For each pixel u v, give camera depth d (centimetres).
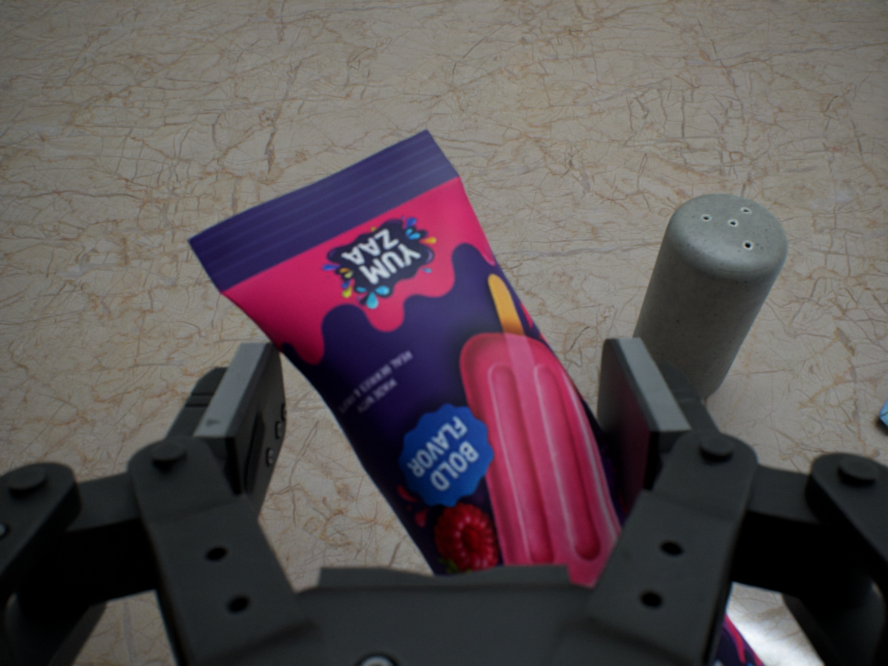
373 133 47.4
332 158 46.1
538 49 52.5
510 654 8.2
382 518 32.3
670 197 43.7
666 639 7.6
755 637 29.2
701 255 28.6
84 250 41.9
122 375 36.9
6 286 40.4
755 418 35.0
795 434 34.4
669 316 31.5
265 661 7.1
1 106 49.6
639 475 12.8
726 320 30.3
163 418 35.4
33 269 41.1
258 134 47.5
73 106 49.5
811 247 41.2
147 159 46.3
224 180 45.1
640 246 41.4
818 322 38.2
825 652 10.8
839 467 10.9
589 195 43.9
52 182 45.2
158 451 11.3
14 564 9.6
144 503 10.5
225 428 12.3
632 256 41.0
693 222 29.4
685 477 10.9
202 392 14.2
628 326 38.2
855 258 40.7
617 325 38.3
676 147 46.2
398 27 54.4
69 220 43.3
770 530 11.0
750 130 47.1
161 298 39.7
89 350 37.8
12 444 34.7
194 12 55.9
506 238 41.9
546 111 48.5
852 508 10.2
